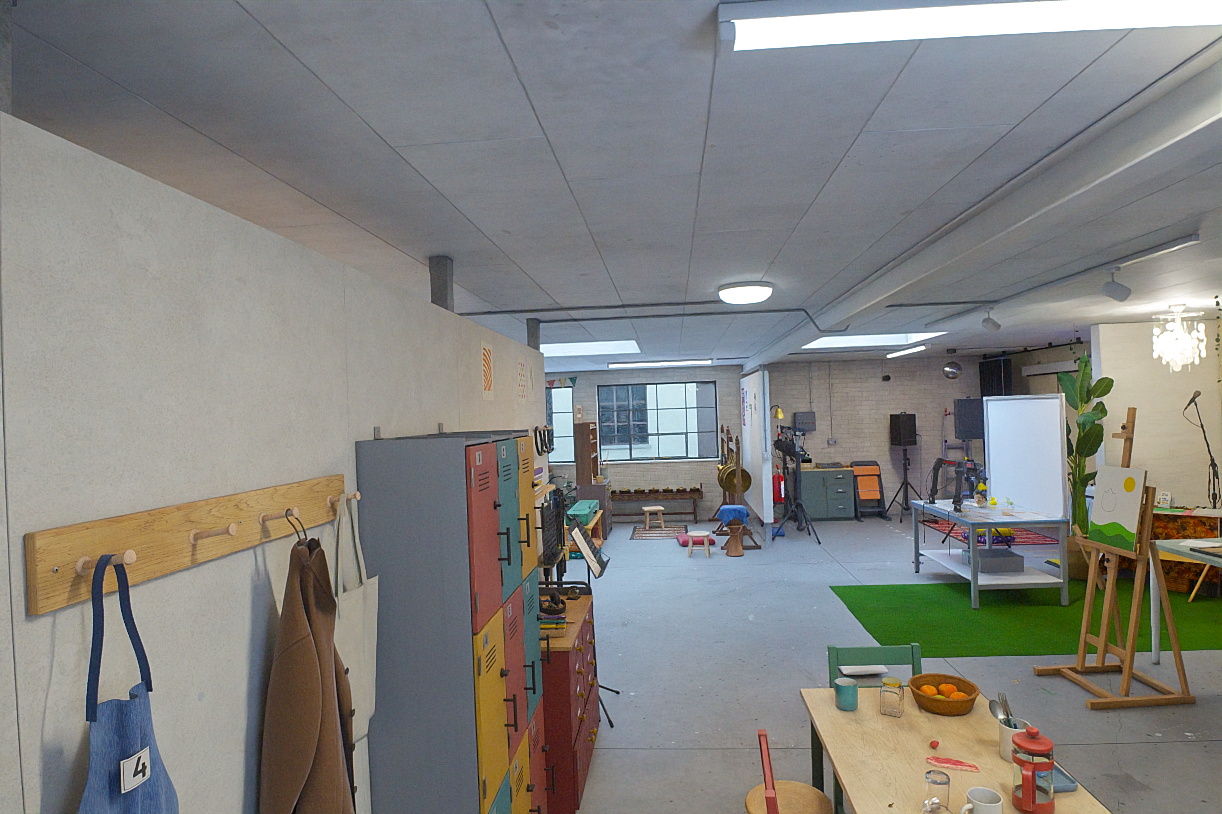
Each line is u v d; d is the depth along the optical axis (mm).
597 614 6095
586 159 1892
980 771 1922
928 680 2460
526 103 1535
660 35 1272
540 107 1558
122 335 1143
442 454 1972
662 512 11189
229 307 1436
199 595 1309
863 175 2097
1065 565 5707
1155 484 6537
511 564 2403
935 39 1310
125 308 1152
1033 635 5061
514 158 1863
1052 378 9493
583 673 3159
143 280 1195
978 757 1999
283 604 1450
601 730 3844
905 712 2322
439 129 1655
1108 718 3691
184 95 1418
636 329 5865
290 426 1656
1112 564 4063
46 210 1001
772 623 5651
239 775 1400
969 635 5134
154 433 1210
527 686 2576
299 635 1425
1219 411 6488
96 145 1640
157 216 1232
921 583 6695
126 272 1156
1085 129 1768
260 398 1537
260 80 1374
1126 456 4077
